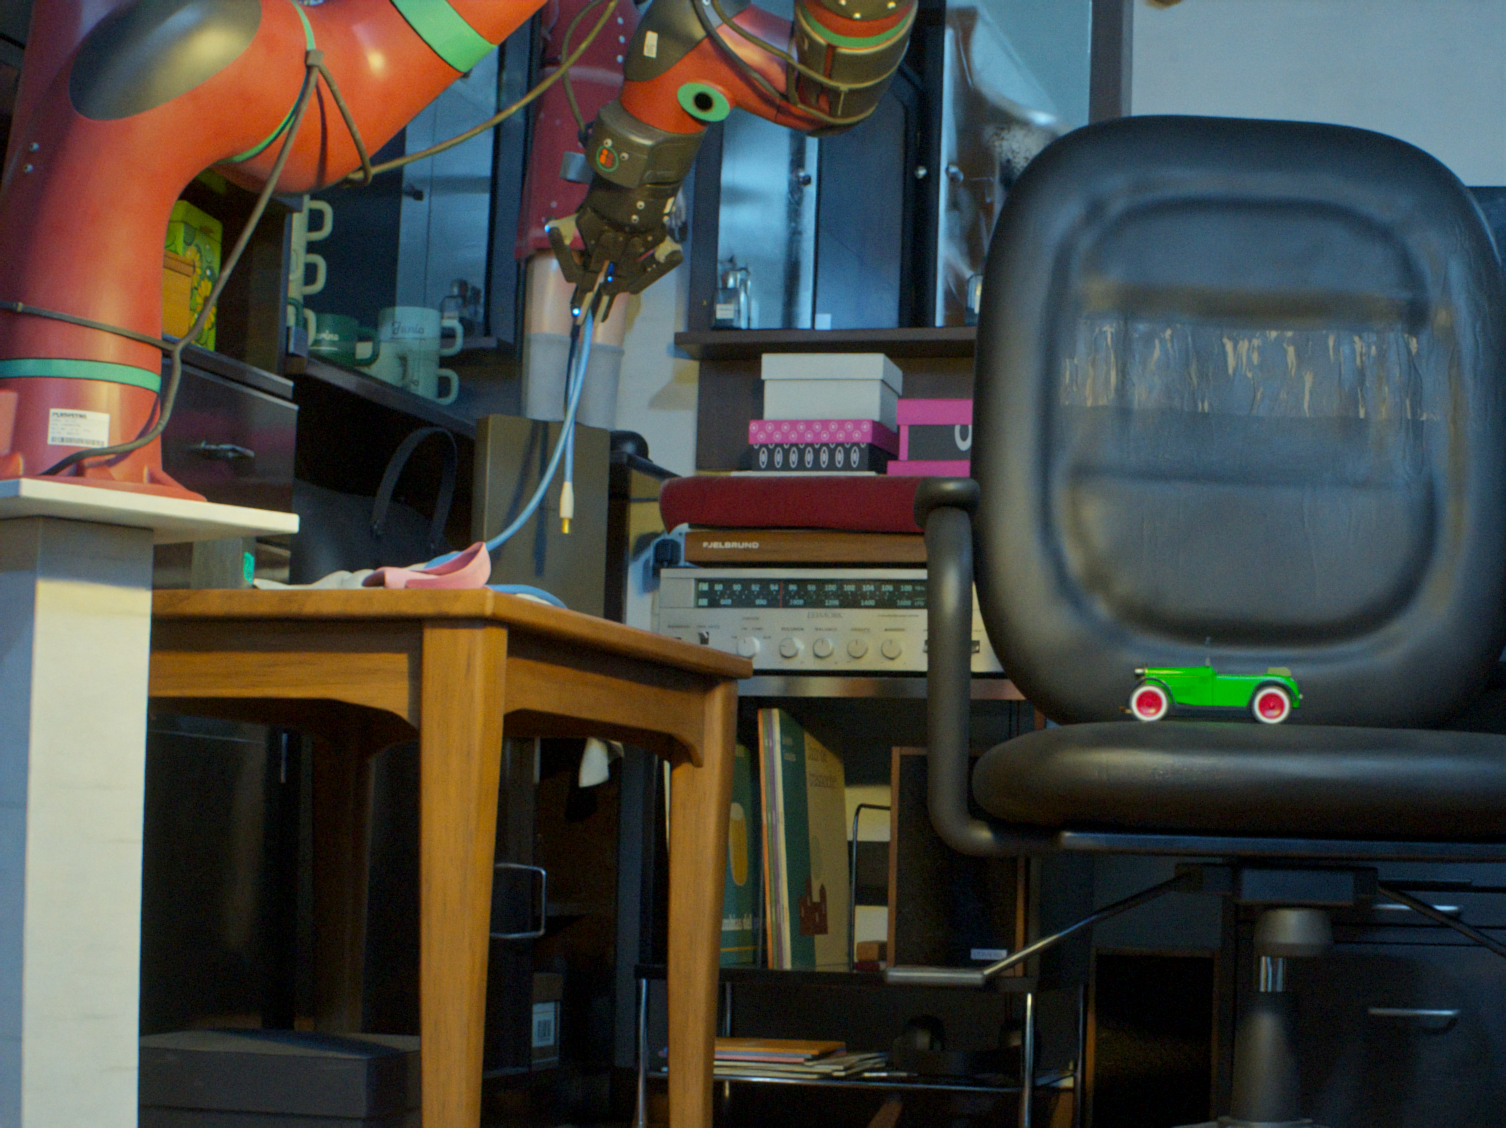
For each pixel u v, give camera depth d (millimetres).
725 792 2871
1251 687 2570
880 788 4082
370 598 2227
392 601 2224
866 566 3667
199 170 1968
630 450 3958
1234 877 2484
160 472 1951
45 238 1893
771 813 3648
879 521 3583
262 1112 2328
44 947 1906
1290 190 2863
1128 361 2821
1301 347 2840
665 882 3701
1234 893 2481
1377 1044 3405
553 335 3915
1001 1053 3616
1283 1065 2589
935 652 2481
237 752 2953
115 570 1952
